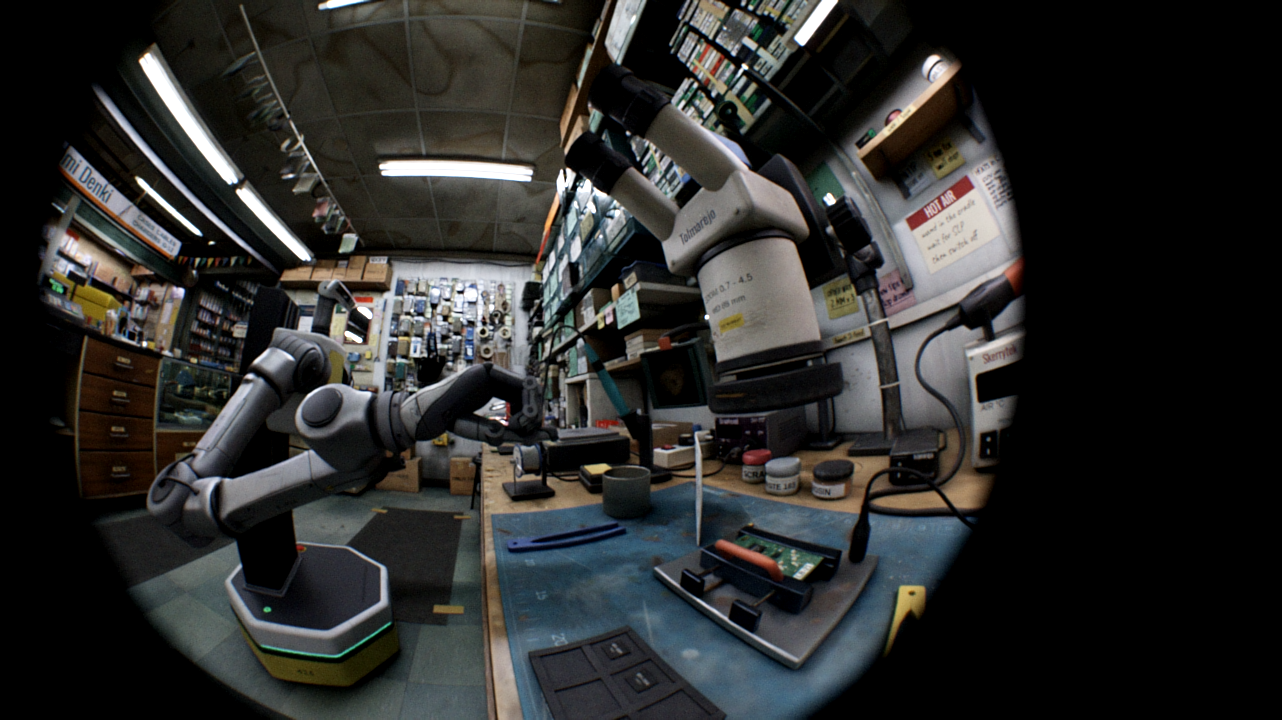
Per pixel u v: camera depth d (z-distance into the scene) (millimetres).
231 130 1014
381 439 220
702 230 156
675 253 186
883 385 183
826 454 250
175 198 1080
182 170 810
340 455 209
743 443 356
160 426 562
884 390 180
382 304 2715
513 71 1177
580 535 226
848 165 252
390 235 2682
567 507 311
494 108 1418
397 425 224
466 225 2612
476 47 1023
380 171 1749
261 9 417
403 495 1892
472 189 2129
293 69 850
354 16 703
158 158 590
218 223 1399
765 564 73
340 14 664
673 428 636
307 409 205
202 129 692
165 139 533
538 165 1899
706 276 162
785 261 119
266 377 361
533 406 255
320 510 1254
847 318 300
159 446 515
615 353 1043
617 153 191
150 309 1811
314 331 670
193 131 661
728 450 385
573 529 241
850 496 121
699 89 436
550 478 452
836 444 258
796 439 321
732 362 135
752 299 127
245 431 277
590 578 149
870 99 155
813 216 137
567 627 96
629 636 78
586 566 167
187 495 121
